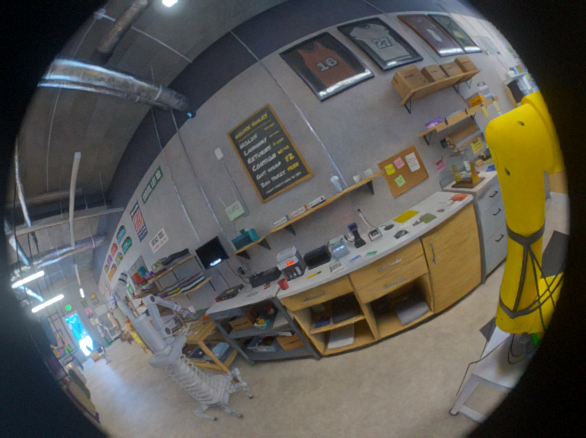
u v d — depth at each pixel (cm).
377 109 120.2
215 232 182.5
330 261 128.9
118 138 182.4
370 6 81.5
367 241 123.4
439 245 85.0
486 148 83.1
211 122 161.5
